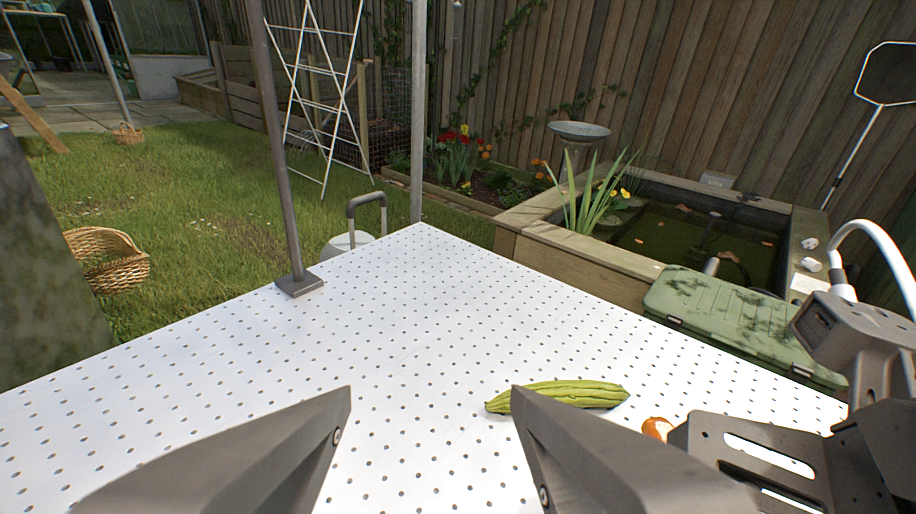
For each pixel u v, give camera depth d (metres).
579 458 0.088
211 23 5.482
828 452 0.187
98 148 3.362
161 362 0.530
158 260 1.937
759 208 2.034
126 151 3.417
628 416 0.514
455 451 0.452
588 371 0.578
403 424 0.476
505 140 3.358
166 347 0.553
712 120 2.437
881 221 2.154
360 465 0.429
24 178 0.901
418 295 0.706
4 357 0.826
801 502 0.192
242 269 2.009
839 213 2.241
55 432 0.435
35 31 6.417
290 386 0.512
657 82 2.538
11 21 6.188
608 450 0.083
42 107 4.429
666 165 2.676
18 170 0.887
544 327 0.657
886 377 0.185
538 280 0.782
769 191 2.388
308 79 3.427
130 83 5.172
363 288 0.711
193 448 0.080
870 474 0.164
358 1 3.773
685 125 2.523
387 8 3.584
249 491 0.074
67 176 2.762
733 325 0.928
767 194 2.400
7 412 0.452
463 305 0.691
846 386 0.810
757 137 2.342
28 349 0.884
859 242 2.230
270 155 3.651
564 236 1.502
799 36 2.075
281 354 0.558
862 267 2.276
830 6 1.982
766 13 2.120
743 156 2.398
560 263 1.497
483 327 0.644
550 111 3.015
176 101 5.279
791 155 2.266
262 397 0.494
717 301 1.009
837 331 0.195
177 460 0.075
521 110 3.166
